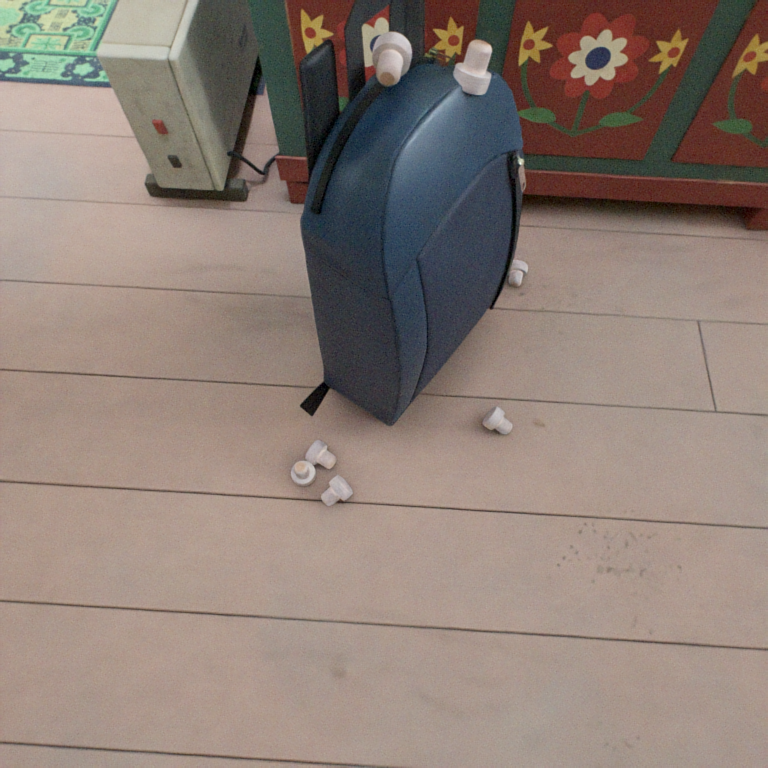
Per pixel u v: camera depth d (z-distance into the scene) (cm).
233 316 86.5
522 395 81.7
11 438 77.4
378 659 66.5
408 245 48.7
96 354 83.2
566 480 76.4
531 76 73.6
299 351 84.1
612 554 72.3
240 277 89.6
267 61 74.1
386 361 59.7
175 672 65.5
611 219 96.3
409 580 70.4
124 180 98.0
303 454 77.2
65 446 77.0
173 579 69.9
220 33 84.9
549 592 70.2
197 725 63.3
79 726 63.1
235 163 100.2
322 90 44.4
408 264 49.9
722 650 67.7
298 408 80.1
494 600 69.6
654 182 87.3
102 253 91.1
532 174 87.2
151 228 93.5
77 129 103.1
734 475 77.2
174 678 65.3
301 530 72.8
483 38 70.0
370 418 79.7
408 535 72.8
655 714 64.7
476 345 85.1
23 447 76.9
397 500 74.7
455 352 84.5
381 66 44.4
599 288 90.1
